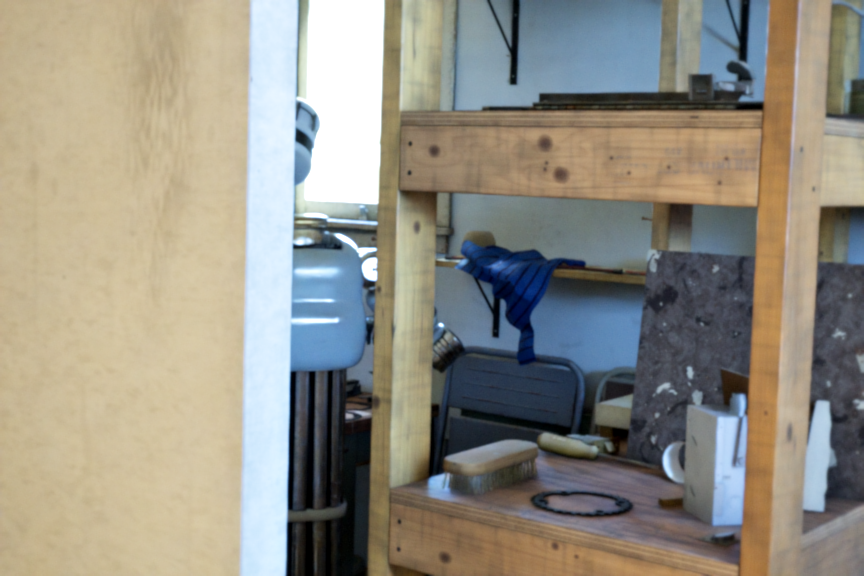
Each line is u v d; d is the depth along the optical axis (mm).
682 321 2070
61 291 694
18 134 703
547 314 3700
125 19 660
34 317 705
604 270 3350
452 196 3880
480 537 1786
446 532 1821
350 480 3684
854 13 3062
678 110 1699
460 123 1771
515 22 3709
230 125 630
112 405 680
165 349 659
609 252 3569
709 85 1680
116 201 670
